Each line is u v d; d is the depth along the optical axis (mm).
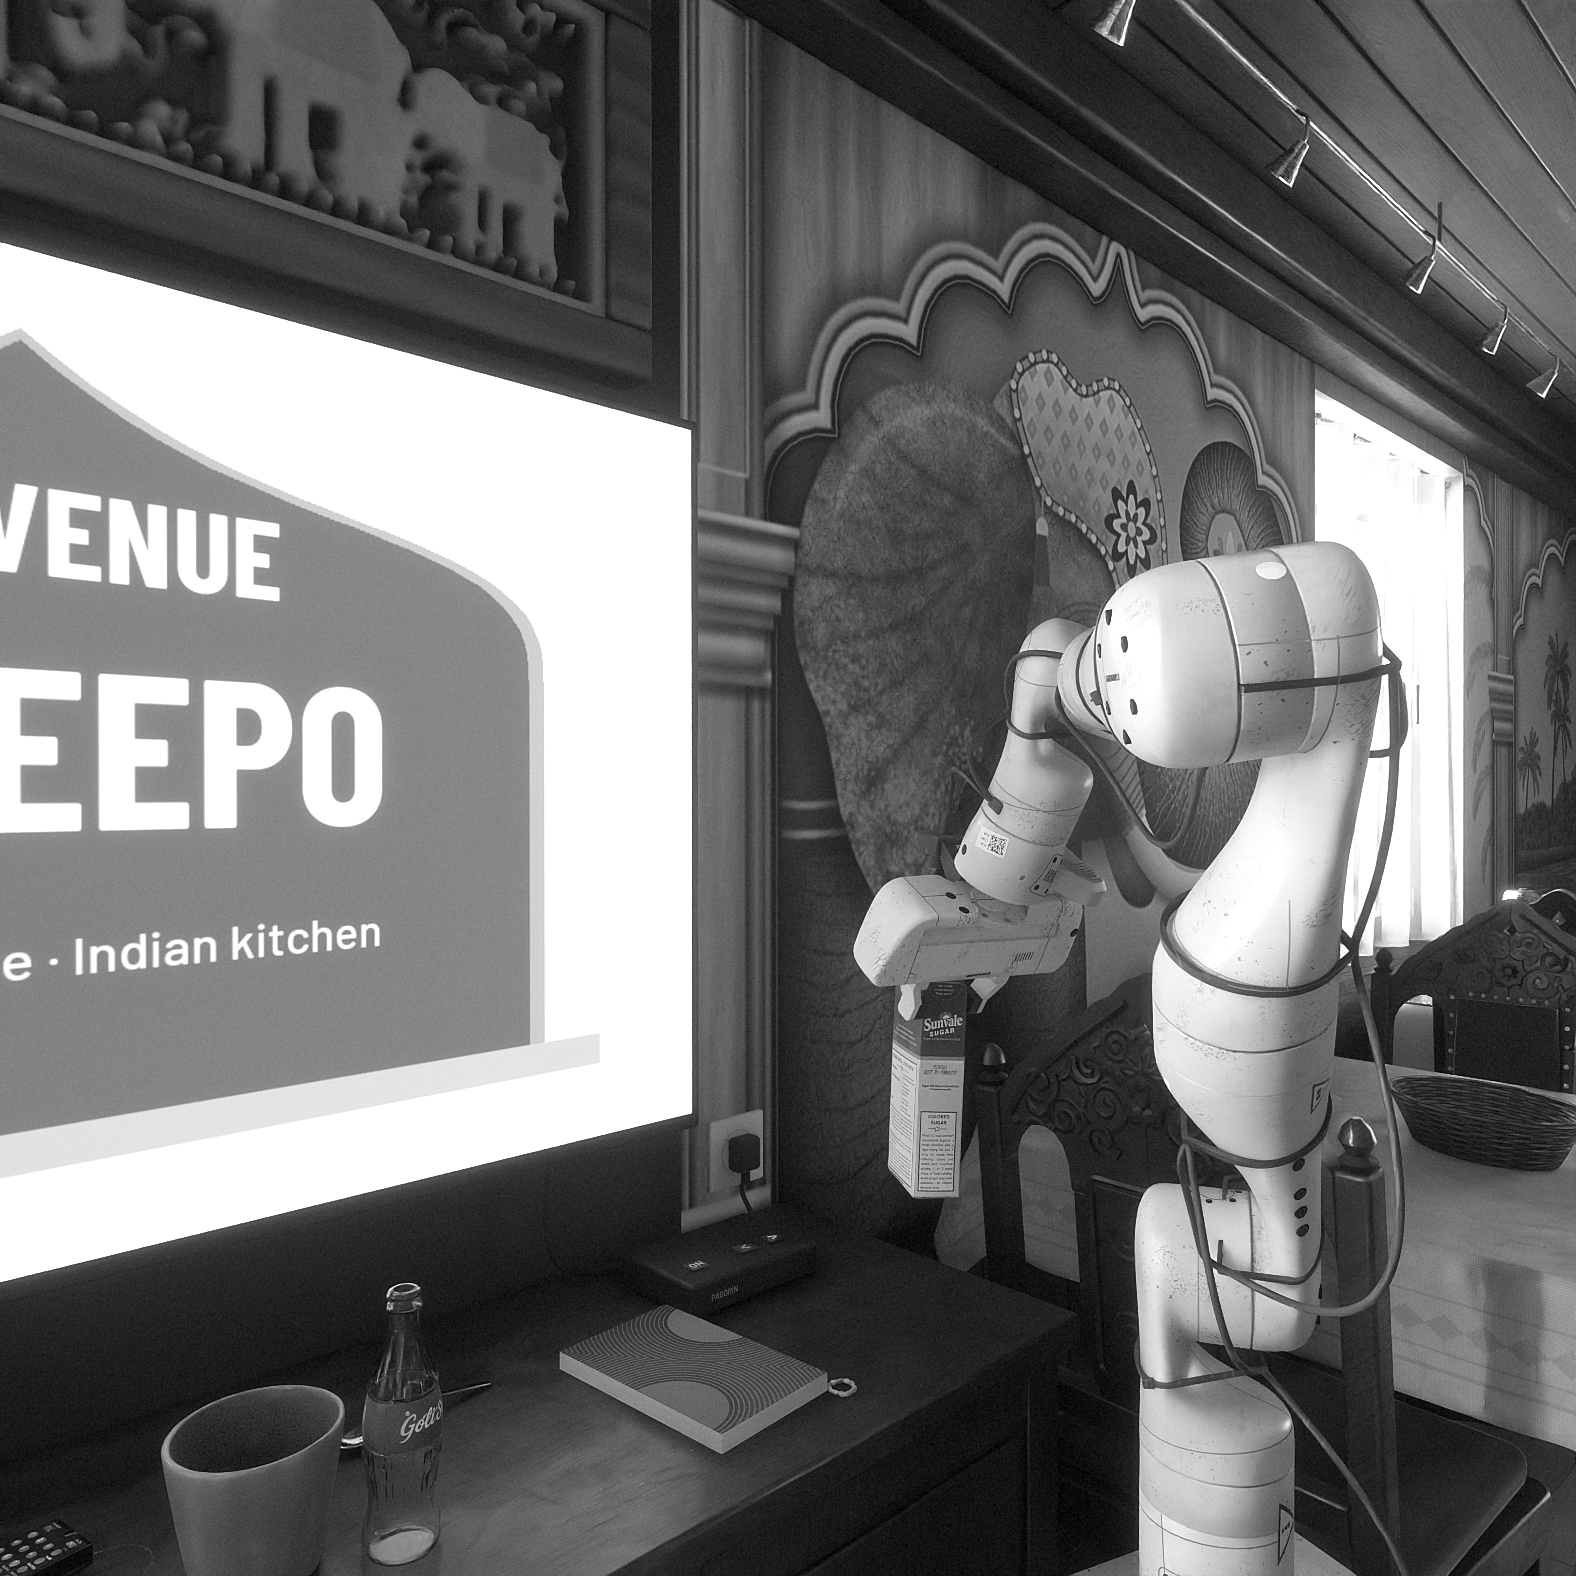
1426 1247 1160
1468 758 3289
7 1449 893
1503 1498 1258
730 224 1395
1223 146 1993
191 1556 722
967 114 1613
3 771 840
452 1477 867
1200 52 1740
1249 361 2343
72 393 870
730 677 1396
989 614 1749
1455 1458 1291
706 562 1370
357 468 1020
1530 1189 1344
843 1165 1532
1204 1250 624
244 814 955
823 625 1505
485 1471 875
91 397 879
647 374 1255
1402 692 496
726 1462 886
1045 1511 1123
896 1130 985
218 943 941
